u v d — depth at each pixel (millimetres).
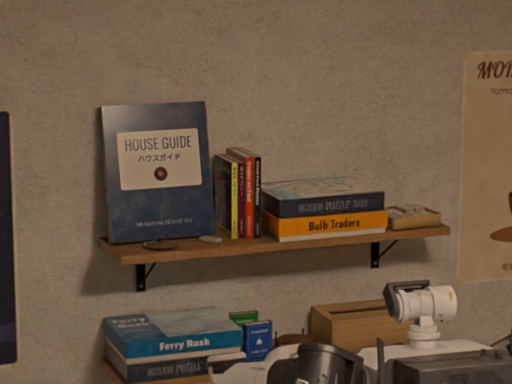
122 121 3100
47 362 3189
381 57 3342
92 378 3237
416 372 2434
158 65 3144
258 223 3155
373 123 3369
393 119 3387
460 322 3572
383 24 3326
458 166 3478
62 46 3056
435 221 3276
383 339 3304
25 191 3090
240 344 3134
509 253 3583
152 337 3068
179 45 3152
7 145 3054
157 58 3140
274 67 3247
